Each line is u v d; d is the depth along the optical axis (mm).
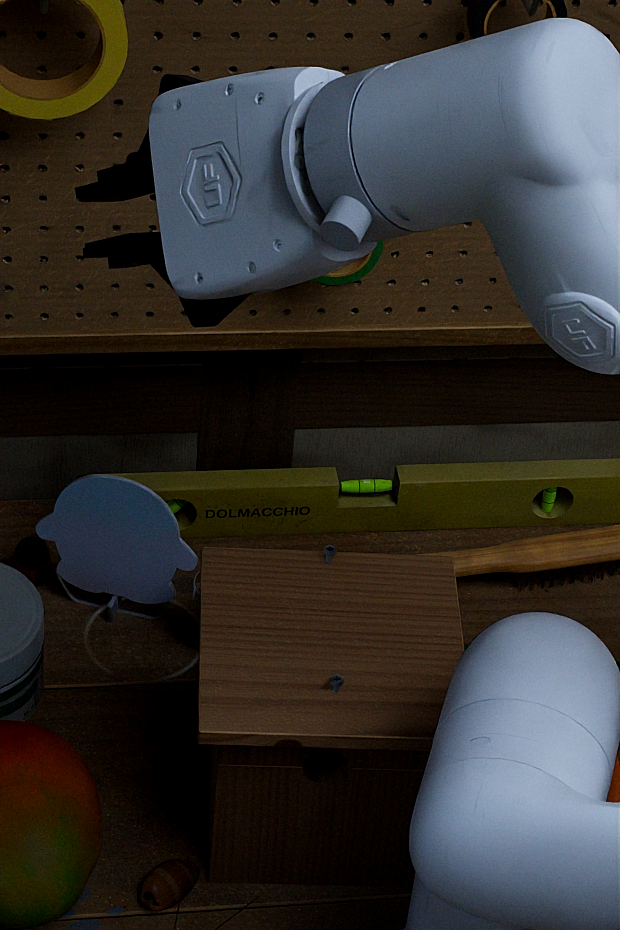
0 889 1215
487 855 987
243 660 1218
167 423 1555
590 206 817
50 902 1220
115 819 1348
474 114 812
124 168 1004
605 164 816
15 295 1415
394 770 1247
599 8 1327
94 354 1503
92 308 1431
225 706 1189
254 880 1314
